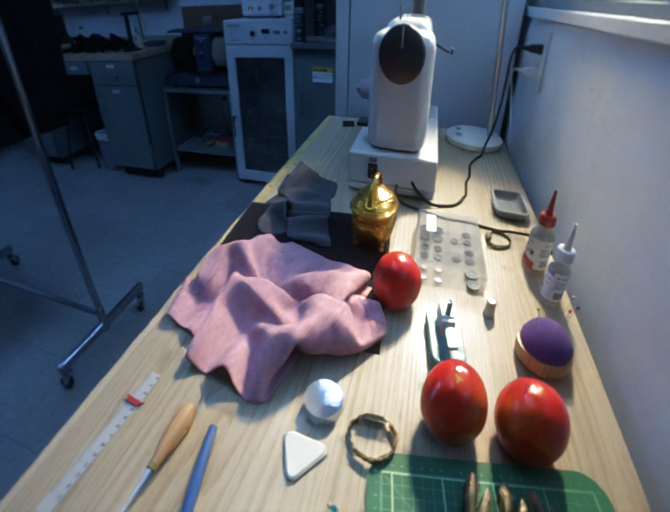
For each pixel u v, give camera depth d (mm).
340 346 414
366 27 1141
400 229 661
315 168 881
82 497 303
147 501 303
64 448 337
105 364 1403
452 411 316
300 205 705
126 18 2373
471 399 316
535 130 863
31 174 2962
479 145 969
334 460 336
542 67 834
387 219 571
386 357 433
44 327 1555
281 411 377
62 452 334
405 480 317
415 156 714
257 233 650
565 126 676
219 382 404
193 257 1984
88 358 1424
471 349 440
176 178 2823
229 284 476
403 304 474
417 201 747
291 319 463
